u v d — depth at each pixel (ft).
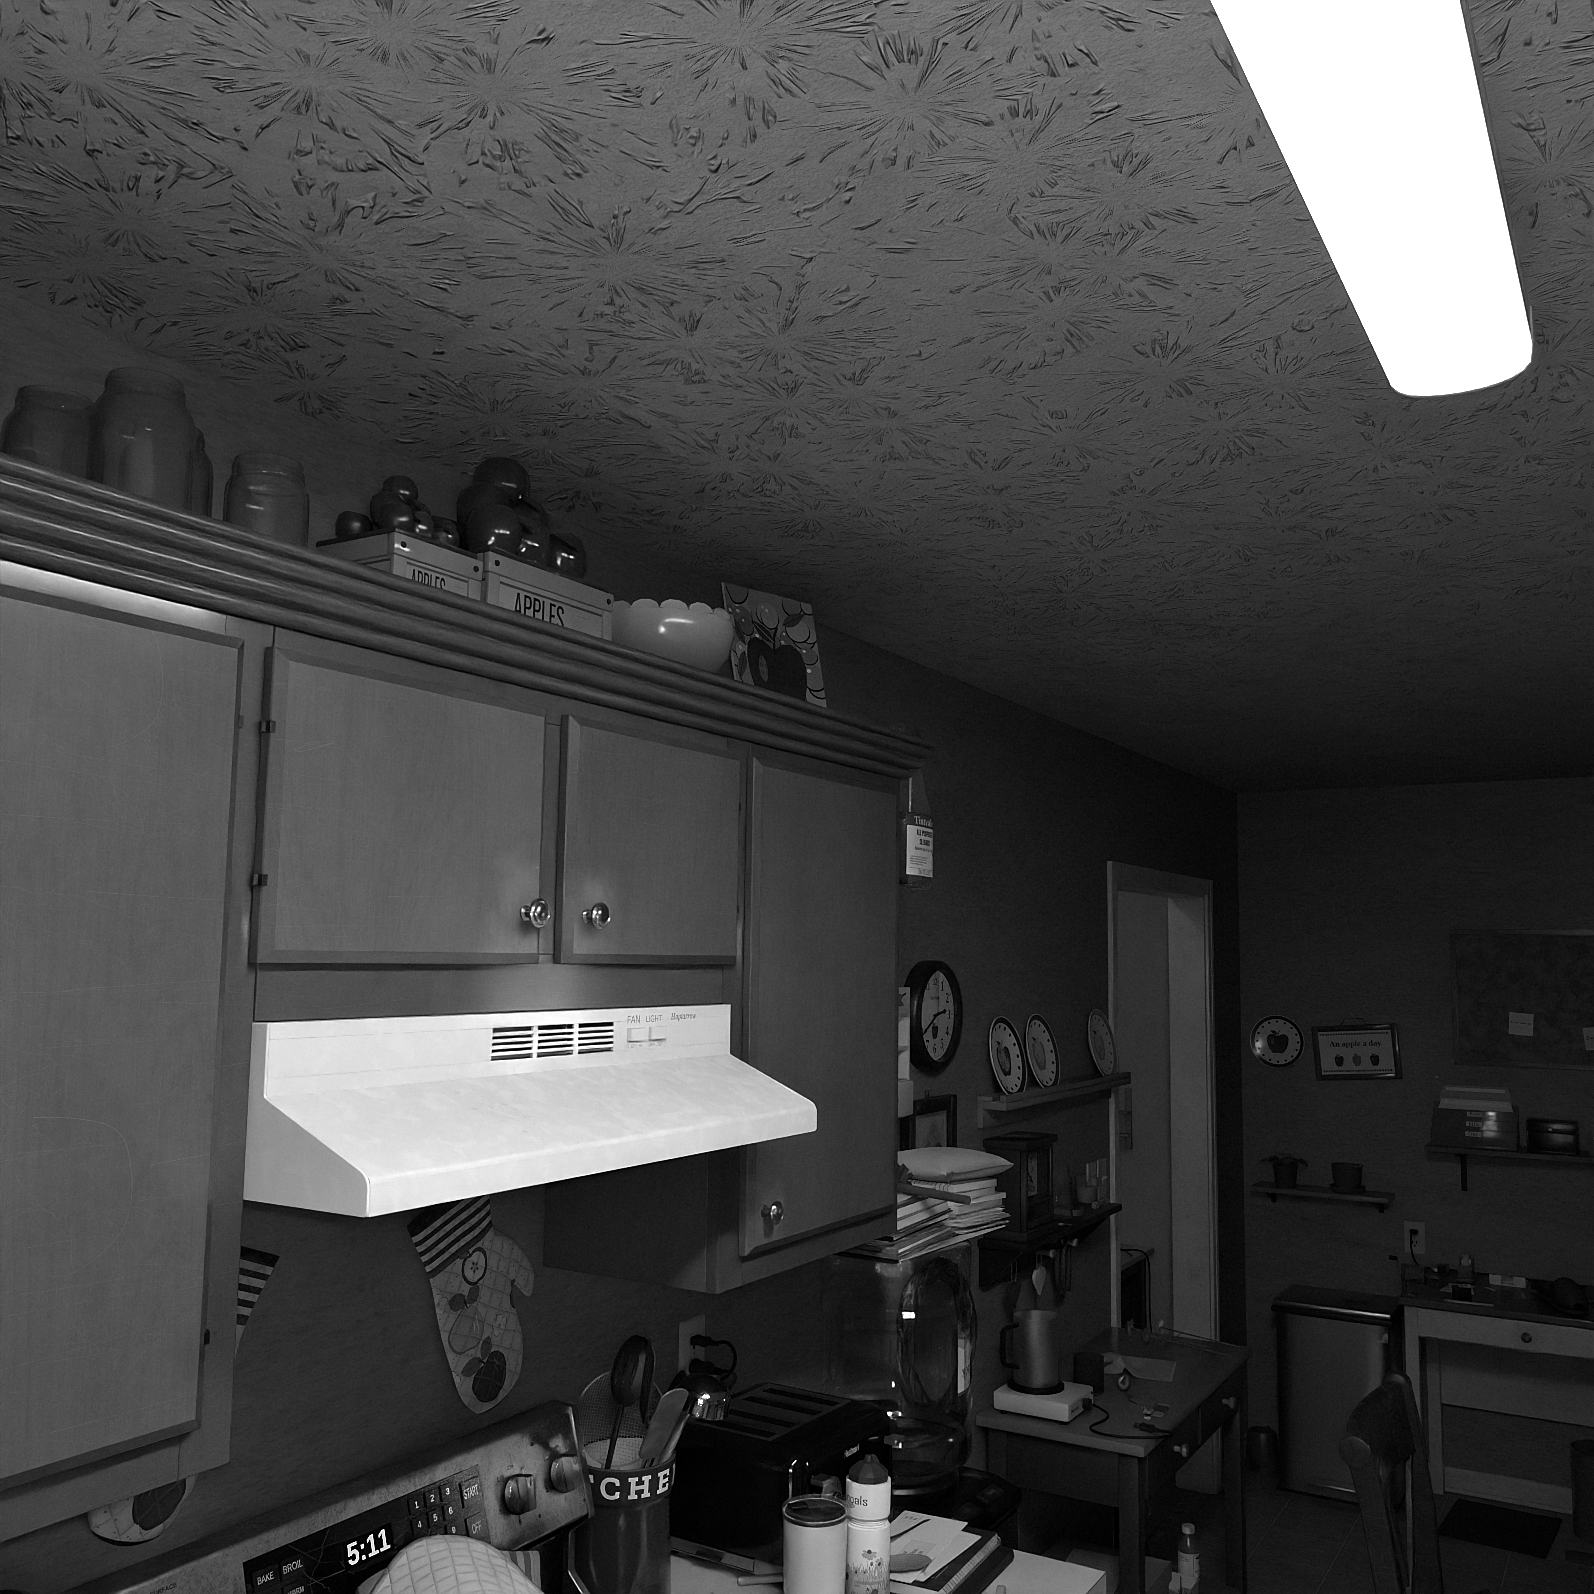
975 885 11.279
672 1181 6.454
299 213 4.215
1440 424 5.742
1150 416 5.700
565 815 5.482
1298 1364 16.370
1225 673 10.778
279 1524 5.203
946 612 8.989
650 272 4.551
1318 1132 17.528
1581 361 5.125
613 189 4.059
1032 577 8.135
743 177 3.987
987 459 6.217
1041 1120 12.254
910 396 5.530
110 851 3.836
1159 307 4.746
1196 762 15.647
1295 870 17.966
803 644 7.850
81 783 3.773
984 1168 8.754
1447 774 16.355
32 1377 3.595
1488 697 11.602
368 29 3.367
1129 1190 18.154
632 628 6.594
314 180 4.033
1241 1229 17.733
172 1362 3.929
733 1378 7.622
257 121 3.749
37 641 3.687
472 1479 5.958
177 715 4.028
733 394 5.534
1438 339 4.377
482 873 5.045
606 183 4.028
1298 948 17.857
